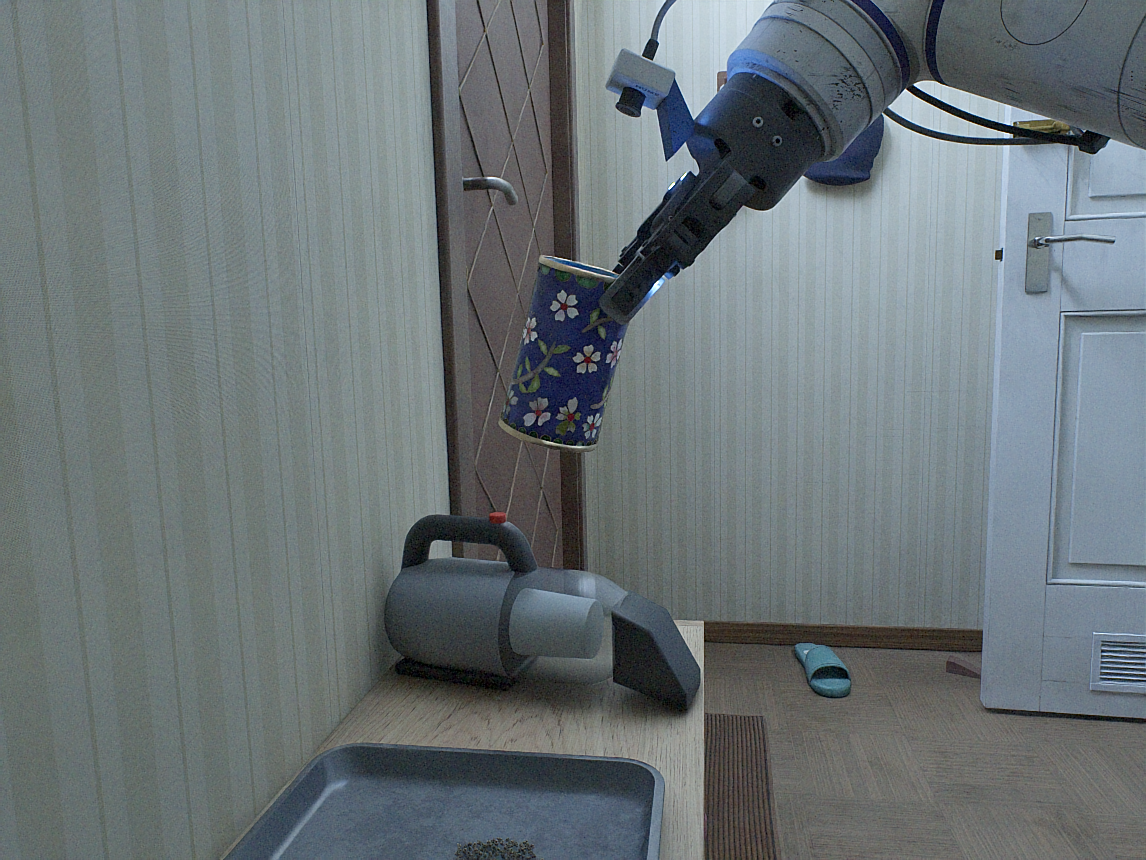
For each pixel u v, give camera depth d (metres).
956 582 2.128
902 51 0.479
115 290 0.426
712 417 2.168
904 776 1.570
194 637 0.490
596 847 0.505
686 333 2.150
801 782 1.559
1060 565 1.745
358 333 0.725
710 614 2.241
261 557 0.565
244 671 0.543
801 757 1.647
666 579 2.247
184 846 0.480
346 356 0.700
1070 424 1.704
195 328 0.493
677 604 2.251
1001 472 1.732
